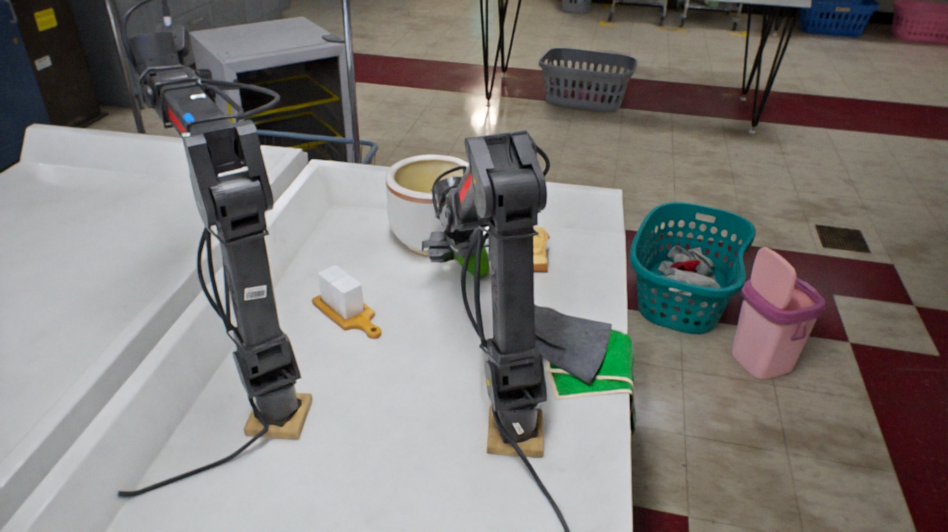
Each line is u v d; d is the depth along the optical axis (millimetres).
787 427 2209
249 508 950
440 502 963
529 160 922
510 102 4513
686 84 4856
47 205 1627
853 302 2769
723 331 2604
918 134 4190
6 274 1395
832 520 1926
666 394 2323
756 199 3471
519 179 898
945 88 4879
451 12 6355
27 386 1135
